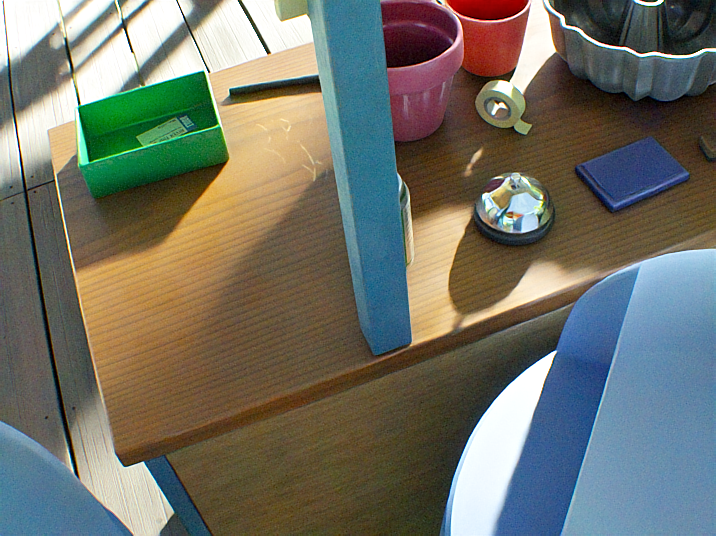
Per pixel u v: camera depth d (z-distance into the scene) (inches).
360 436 37.10
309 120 42.80
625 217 36.95
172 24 108.87
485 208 36.28
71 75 104.45
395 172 27.17
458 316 34.54
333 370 33.51
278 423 34.22
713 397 21.44
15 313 80.72
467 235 37.14
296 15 23.74
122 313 36.25
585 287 35.24
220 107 44.16
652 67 38.55
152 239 38.77
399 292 31.42
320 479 38.55
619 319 31.16
